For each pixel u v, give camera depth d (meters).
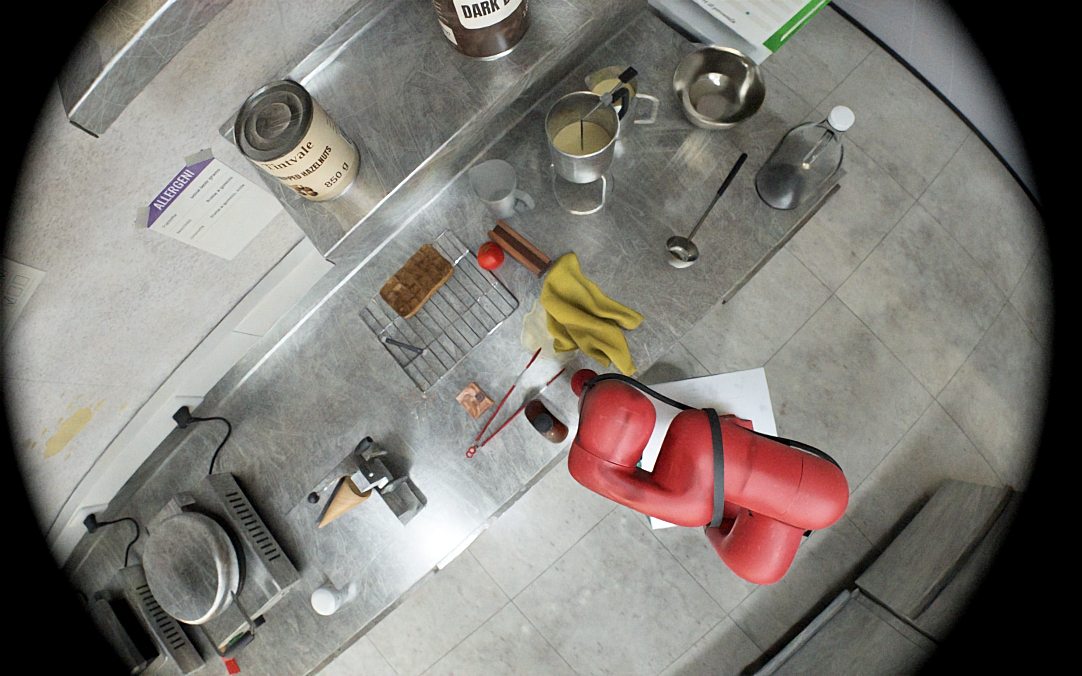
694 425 0.476
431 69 0.601
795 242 1.843
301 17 0.567
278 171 0.502
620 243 1.020
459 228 1.075
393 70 0.609
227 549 0.875
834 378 1.741
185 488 1.066
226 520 0.937
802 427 1.729
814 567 1.639
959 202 1.770
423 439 1.008
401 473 1.003
